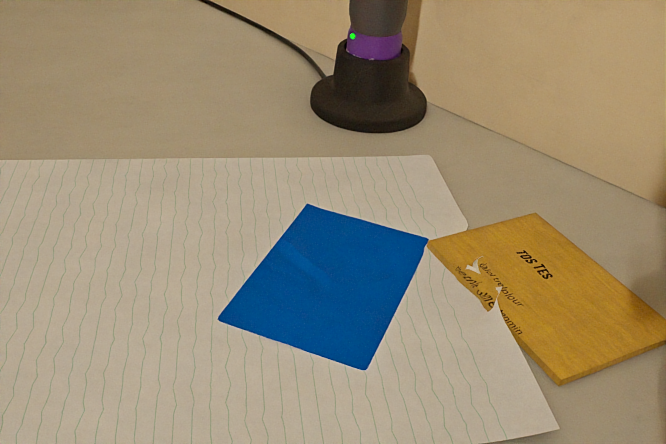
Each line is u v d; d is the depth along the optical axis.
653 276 0.367
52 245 0.358
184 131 0.460
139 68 0.531
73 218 0.378
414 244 0.375
